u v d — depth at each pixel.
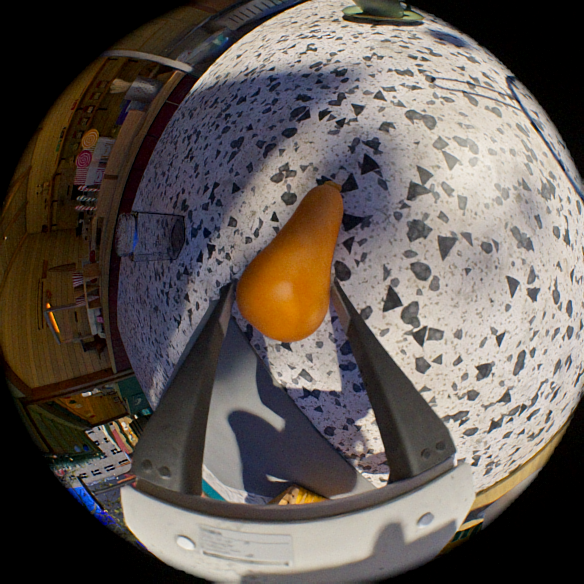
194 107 0.251
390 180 0.128
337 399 0.172
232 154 0.204
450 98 0.076
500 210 0.084
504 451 0.065
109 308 0.790
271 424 0.217
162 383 0.430
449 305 0.117
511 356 0.086
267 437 0.226
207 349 0.082
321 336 0.173
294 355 0.190
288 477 0.224
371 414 0.155
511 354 0.086
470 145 0.084
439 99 0.083
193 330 0.281
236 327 0.221
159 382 0.446
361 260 0.149
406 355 0.137
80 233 1.492
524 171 0.057
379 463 0.152
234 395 0.245
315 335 0.176
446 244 0.114
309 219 0.125
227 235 0.218
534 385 0.063
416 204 0.121
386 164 0.127
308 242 0.122
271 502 0.235
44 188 0.621
